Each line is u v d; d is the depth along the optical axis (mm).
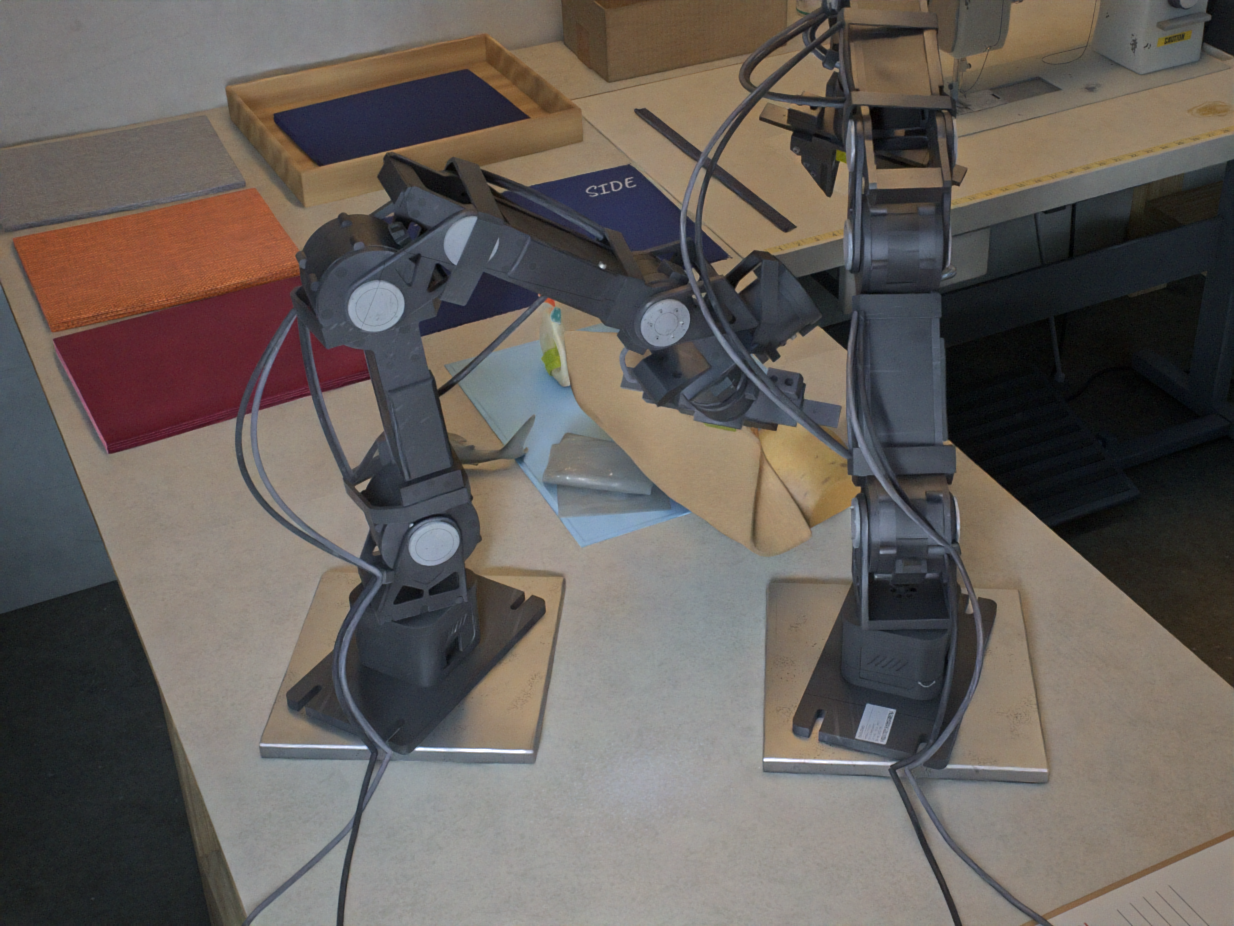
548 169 2382
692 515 1729
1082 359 3392
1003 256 3433
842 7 1511
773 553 1652
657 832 1388
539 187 2336
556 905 1330
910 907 1322
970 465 1790
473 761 1452
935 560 1417
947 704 1464
